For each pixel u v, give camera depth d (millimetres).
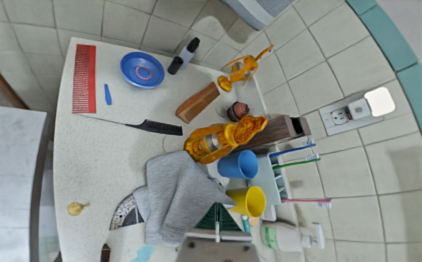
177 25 378
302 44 358
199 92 412
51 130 237
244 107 430
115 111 277
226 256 103
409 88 192
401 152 207
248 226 353
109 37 358
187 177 284
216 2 332
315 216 333
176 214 253
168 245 235
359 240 248
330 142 316
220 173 367
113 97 282
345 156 289
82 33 320
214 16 372
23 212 151
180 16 353
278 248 338
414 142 190
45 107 566
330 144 316
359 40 256
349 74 279
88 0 252
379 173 235
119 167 251
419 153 182
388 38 210
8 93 390
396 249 189
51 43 311
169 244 236
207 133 266
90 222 197
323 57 320
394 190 211
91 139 237
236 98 523
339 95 298
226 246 115
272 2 280
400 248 183
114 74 297
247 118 244
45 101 527
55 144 202
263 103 445
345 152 290
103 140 249
